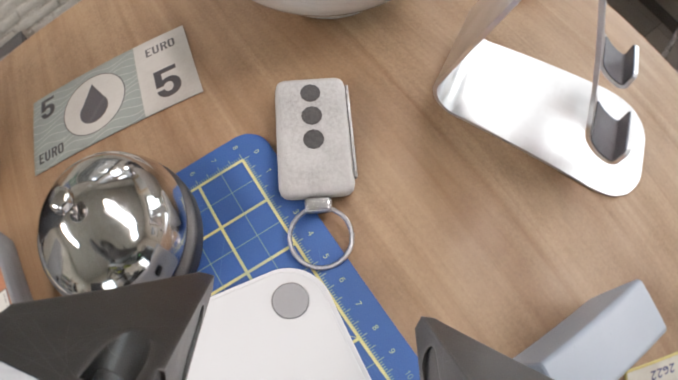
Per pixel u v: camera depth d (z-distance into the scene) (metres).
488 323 0.177
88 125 0.233
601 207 0.194
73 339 0.057
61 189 0.144
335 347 0.145
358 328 0.179
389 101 0.226
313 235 0.197
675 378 0.151
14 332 0.051
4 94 0.256
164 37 0.257
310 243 0.195
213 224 0.202
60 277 0.152
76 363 0.052
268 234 0.198
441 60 0.235
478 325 0.178
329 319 0.149
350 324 0.180
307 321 0.149
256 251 0.195
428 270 0.189
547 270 0.185
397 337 0.176
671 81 0.225
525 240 0.191
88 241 0.150
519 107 0.217
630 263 0.181
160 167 0.188
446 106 0.217
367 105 0.226
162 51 0.252
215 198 0.207
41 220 0.160
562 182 0.201
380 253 0.194
